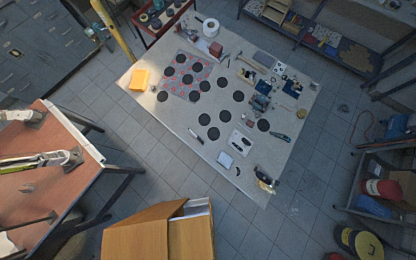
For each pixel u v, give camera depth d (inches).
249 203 61.62
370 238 48.76
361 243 48.33
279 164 36.10
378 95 75.02
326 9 80.42
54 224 34.91
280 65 45.50
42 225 34.58
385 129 71.59
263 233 58.15
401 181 53.23
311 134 71.06
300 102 41.54
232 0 102.73
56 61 72.10
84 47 78.93
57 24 65.81
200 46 47.34
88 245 57.31
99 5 36.18
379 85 73.20
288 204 61.39
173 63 46.09
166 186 64.01
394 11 53.07
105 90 79.94
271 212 60.49
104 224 59.57
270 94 42.44
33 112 41.05
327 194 62.50
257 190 34.25
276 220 59.55
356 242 48.43
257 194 33.97
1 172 26.85
